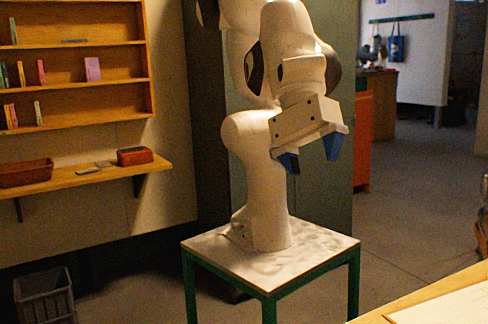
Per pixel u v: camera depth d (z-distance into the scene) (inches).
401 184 155.47
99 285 97.82
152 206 92.34
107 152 85.23
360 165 143.21
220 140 80.63
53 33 75.86
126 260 97.98
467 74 353.56
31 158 78.68
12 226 79.49
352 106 91.26
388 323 32.98
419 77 251.80
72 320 77.21
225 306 87.45
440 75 239.47
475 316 33.00
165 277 99.82
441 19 233.28
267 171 44.36
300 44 26.34
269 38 27.06
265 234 46.09
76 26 77.44
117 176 75.06
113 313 87.02
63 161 81.52
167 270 102.96
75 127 81.30
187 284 50.64
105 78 81.75
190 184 95.72
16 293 74.04
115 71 82.39
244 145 42.58
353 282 48.71
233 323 81.93
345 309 84.47
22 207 79.66
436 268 97.76
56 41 76.36
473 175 161.44
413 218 125.56
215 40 75.52
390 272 97.06
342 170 93.70
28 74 75.28
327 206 93.73
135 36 82.86
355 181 143.62
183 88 90.25
